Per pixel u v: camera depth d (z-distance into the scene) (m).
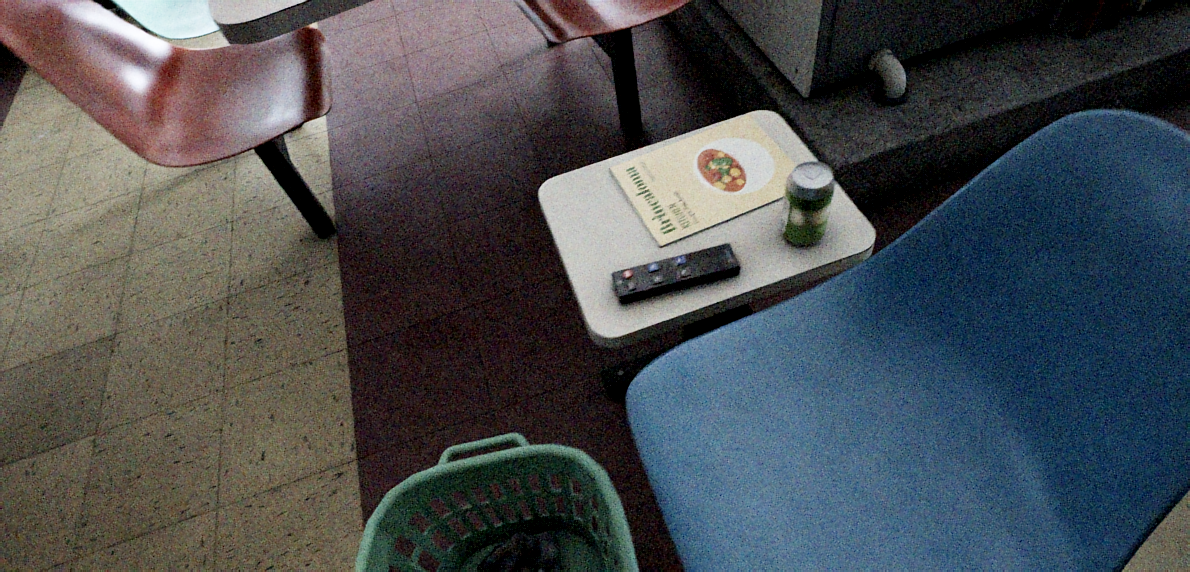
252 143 1.332
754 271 0.960
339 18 2.546
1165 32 1.528
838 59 1.492
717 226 1.022
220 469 1.417
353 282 1.691
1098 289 0.610
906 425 0.804
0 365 1.699
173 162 1.315
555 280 1.596
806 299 0.903
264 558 1.282
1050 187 0.625
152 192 2.049
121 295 1.790
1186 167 0.528
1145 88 1.559
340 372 1.525
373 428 1.422
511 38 2.278
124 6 1.671
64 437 1.530
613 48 1.664
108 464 1.467
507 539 1.227
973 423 0.764
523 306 1.562
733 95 1.843
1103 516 0.614
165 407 1.539
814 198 0.886
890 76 1.485
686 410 0.835
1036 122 1.528
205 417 1.505
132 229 1.954
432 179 1.889
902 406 0.817
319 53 1.523
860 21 1.429
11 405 1.612
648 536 1.199
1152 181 0.550
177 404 1.539
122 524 1.372
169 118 1.450
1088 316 0.624
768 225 1.008
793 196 0.899
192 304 1.729
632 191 1.090
